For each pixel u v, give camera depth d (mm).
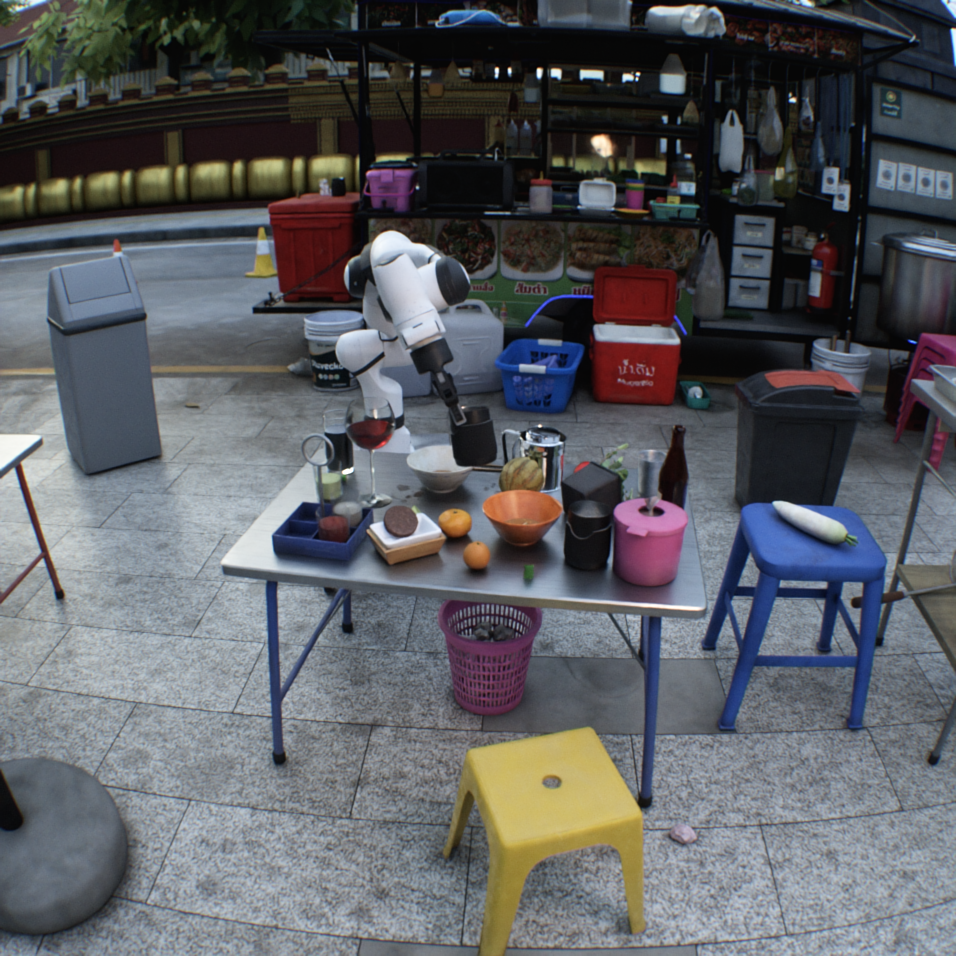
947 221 3661
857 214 3782
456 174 3757
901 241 3381
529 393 3946
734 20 3475
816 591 2012
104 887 1289
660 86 3550
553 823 1197
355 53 4757
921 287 3373
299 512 1645
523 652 1819
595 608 1396
